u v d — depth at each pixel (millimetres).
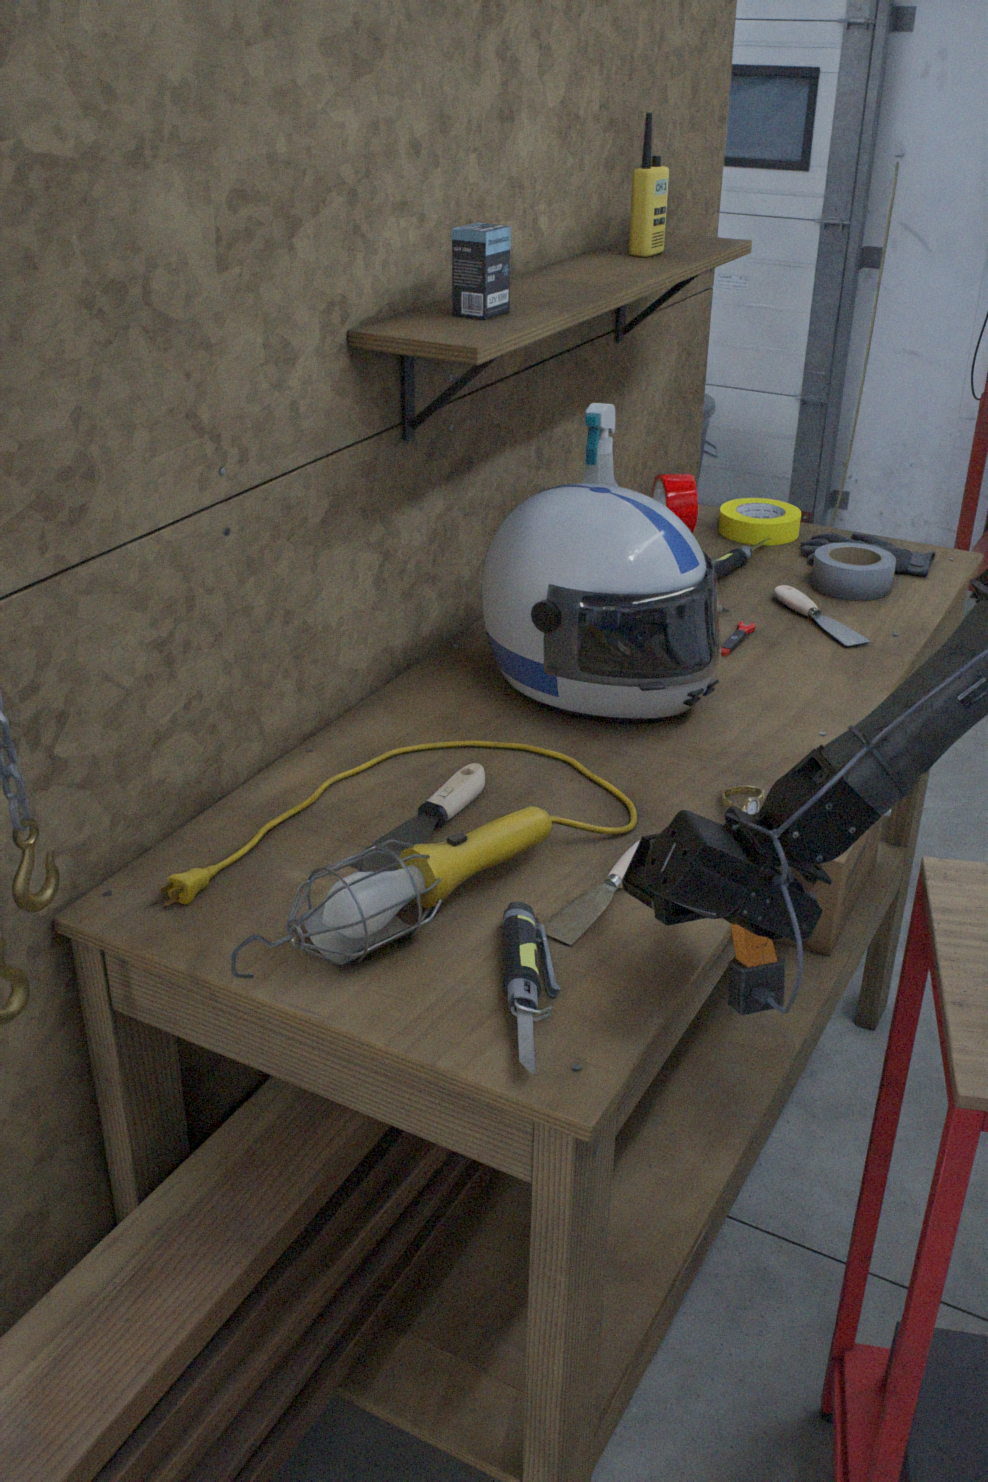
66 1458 1130
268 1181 1395
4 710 1214
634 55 1982
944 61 3919
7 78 1061
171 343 1288
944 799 3313
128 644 1335
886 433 4427
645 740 1647
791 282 4325
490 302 1574
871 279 4256
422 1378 1459
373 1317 1483
